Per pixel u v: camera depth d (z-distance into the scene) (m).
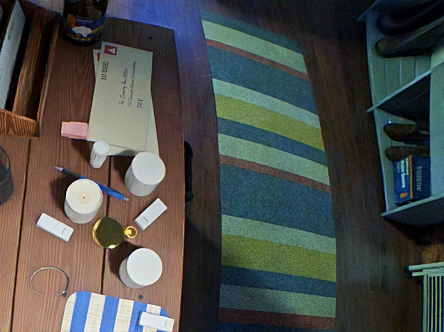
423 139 1.476
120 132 0.698
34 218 0.692
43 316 0.682
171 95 0.710
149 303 0.683
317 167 1.546
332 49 1.606
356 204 1.539
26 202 0.694
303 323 1.496
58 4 1.598
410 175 1.383
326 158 1.553
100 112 0.701
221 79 1.570
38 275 0.686
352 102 1.582
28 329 0.680
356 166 1.554
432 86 1.262
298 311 1.499
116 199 0.694
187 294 1.506
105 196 0.695
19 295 0.684
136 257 0.623
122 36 0.719
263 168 1.540
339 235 1.527
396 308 1.504
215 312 1.502
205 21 1.597
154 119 0.703
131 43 0.718
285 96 1.571
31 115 0.694
